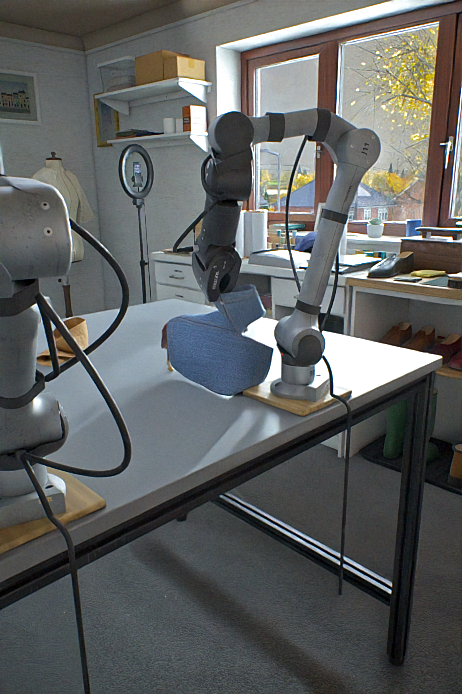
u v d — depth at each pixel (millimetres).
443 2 2632
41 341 1462
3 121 4002
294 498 2350
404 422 2614
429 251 2477
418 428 1320
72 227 485
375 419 2814
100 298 4901
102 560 1974
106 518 692
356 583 1570
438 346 2400
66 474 762
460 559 1957
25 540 631
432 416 2508
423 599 1771
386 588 1508
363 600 1770
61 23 3873
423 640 1612
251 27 3196
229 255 992
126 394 1082
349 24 2977
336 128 944
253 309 1079
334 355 1313
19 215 364
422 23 2735
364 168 939
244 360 1080
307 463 2643
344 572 1608
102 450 853
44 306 442
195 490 809
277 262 2711
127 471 790
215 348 1100
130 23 3844
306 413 971
